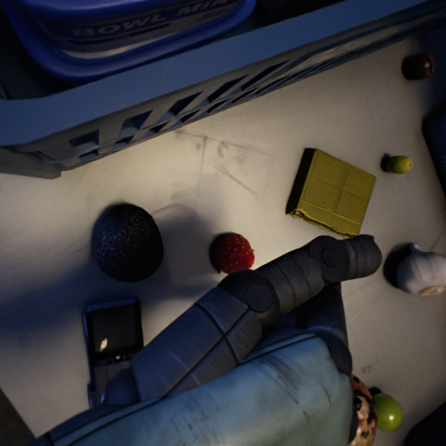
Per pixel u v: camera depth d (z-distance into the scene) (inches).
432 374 16.56
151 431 3.64
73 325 10.24
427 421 16.54
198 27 7.68
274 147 11.93
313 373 4.45
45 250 9.71
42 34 6.63
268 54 4.34
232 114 11.22
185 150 10.81
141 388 4.10
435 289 13.40
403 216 14.56
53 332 10.06
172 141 10.63
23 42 6.51
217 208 11.45
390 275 14.72
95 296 10.37
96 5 4.50
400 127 13.89
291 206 12.16
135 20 5.70
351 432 5.04
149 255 9.28
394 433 16.09
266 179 11.98
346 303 14.02
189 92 4.57
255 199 11.92
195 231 11.27
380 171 13.80
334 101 12.59
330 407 4.42
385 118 13.55
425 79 14.05
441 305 16.17
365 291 14.31
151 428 3.66
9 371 9.76
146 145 10.36
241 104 11.29
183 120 9.36
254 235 12.08
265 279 5.30
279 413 4.08
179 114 6.97
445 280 13.05
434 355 16.44
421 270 13.15
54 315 10.01
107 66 7.05
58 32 5.62
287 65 6.22
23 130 3.48
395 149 13.94
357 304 14.24
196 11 6.41
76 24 5.20
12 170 4.57
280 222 12.40
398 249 14.70
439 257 13.24
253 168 11.74
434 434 15.96
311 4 9.61
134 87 3.81
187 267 11.32
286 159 12.17
